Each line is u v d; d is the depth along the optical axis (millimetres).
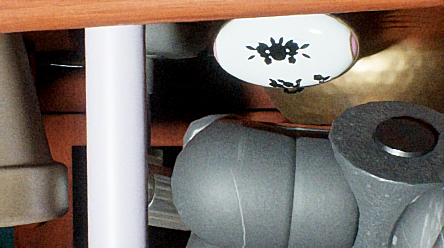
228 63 338
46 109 849
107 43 363
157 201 500
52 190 371
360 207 87
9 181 350
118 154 362
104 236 363
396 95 414
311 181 87
